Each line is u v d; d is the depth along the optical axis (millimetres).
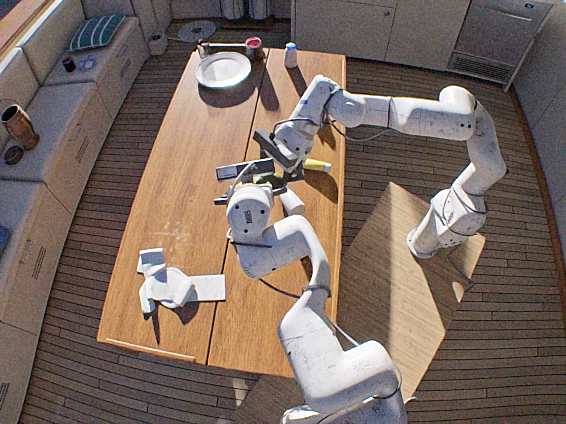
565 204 1914
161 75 2630
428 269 1278
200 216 1239
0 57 1754
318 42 2496
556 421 1456
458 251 1307
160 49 2696
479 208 913
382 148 2263
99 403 1563
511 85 2611
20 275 1524
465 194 941
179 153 1365
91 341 1716
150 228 1220
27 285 1581
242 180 783
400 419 522
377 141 2289
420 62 2502
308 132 859
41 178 1663
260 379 1115
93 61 2015
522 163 2222
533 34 2015
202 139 1394
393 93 2499
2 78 1615
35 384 1582
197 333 1057
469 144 830
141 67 2694
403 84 2548
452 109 751
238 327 1067
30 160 1702
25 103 1887
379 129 2336
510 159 2236
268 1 2664
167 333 1055
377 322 1195
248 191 633
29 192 1602
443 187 2128
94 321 1768
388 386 503
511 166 2208
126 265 1157
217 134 1404
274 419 1053
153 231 1214
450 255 1301
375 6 2144
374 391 499
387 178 2158
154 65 2696
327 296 600
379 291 1246
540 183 2146
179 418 1552
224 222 1227
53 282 1865
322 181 1304
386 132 2325
